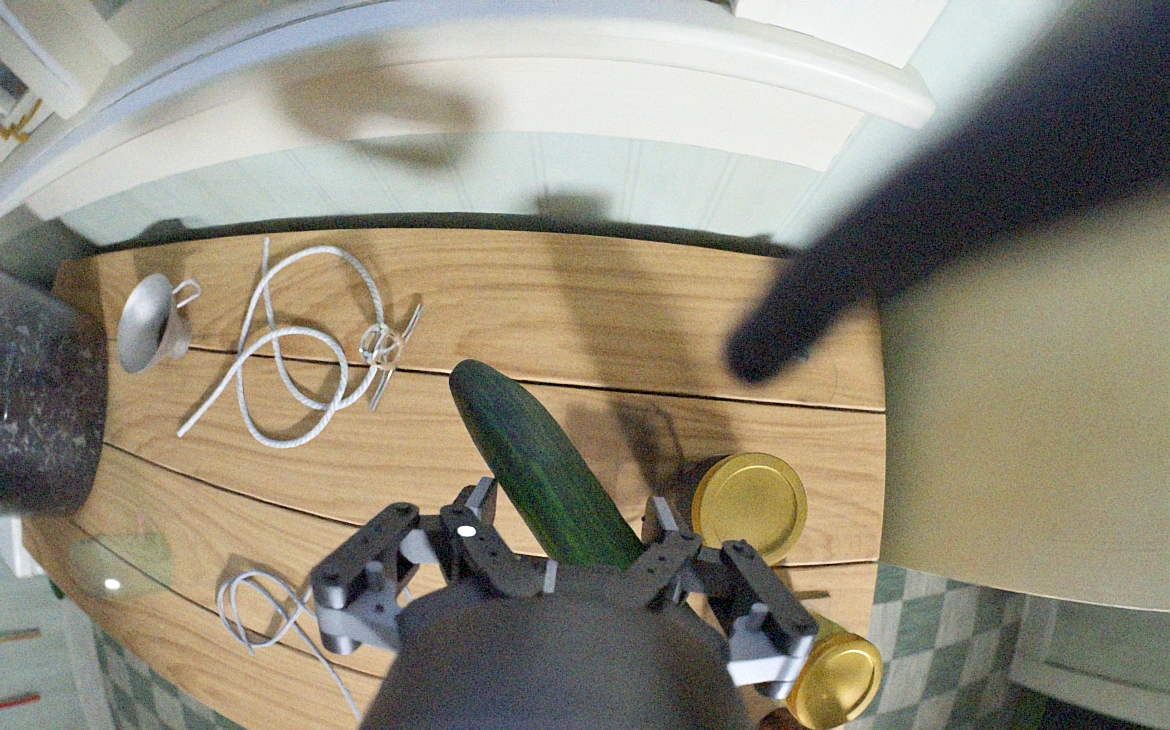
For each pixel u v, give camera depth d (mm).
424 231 423
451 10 176
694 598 345
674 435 376
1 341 193
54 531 341
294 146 297
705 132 273
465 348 395
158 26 201
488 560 112
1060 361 198
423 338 398
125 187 304
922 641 1063
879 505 357
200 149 277
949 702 983
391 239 422
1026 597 1050
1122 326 133
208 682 313
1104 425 148
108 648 1015
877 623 1095
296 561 352
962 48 147
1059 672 696
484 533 127
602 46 186
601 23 174
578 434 377
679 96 243
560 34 180
